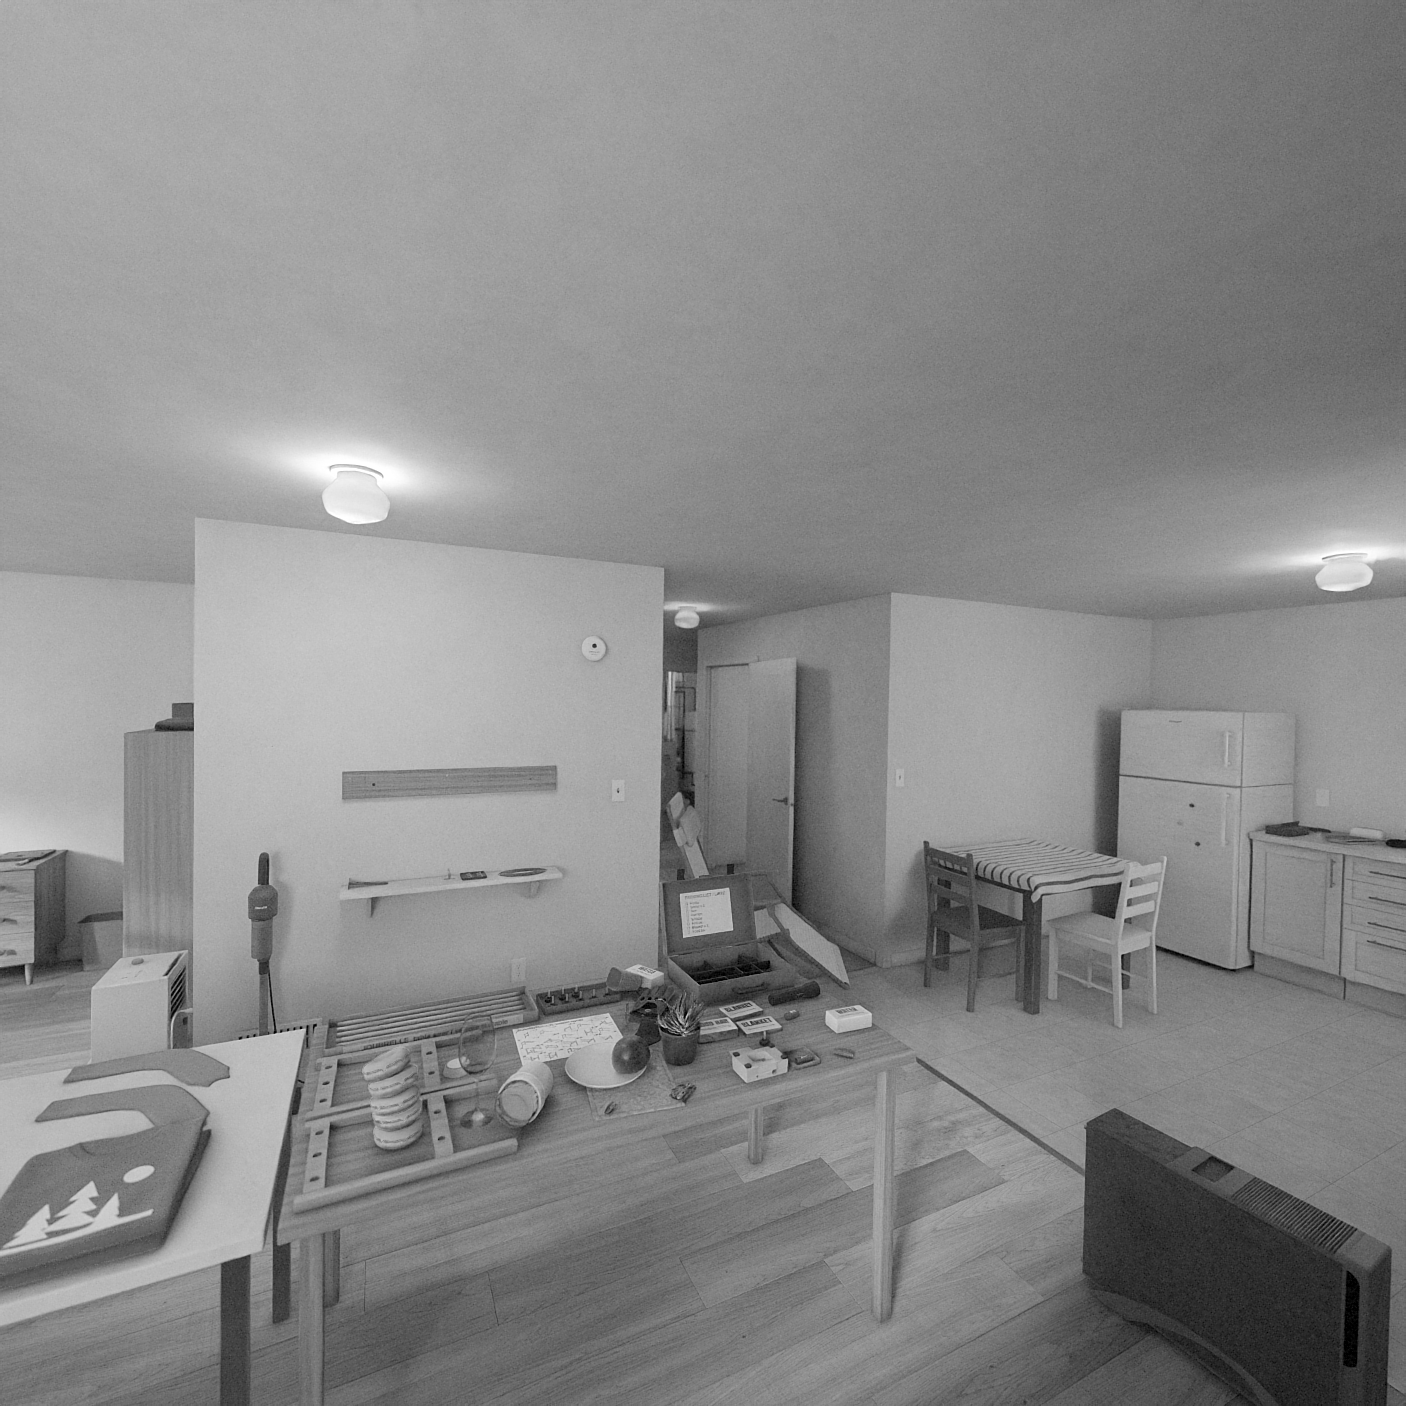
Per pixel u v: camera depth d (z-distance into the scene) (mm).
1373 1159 2556
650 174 890
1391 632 4163
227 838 2772
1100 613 5084
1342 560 3006
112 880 4294
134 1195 1209
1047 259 1046
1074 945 4771
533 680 3300
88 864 4241
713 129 817
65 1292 1061
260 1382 1662
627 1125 1489
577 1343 1776
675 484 2181
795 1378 1694
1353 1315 1483
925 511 2441
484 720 3204
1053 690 4948
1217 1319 1701
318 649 2899
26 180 919
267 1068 1690
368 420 1710
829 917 4815
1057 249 1023
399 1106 1388
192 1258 1132
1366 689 4266
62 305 1218
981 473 2027
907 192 913
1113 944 3589
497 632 3221
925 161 860
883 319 1218
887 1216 1849
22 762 4095
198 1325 1808
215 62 741
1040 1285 1977
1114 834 5296
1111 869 3915
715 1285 1958
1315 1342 1536
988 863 3947
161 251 1063
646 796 3573
